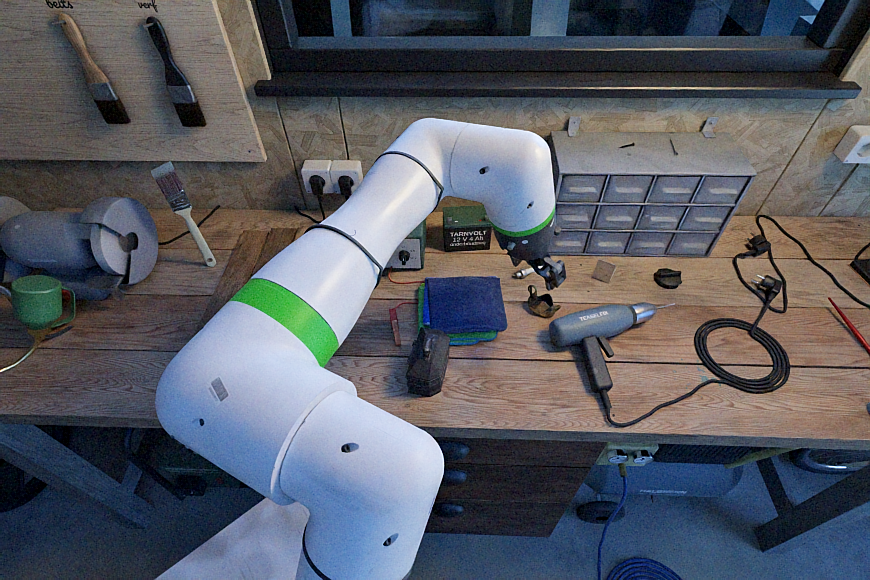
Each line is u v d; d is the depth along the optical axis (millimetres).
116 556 1553
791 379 925
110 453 1783
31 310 927
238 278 1112
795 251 1156
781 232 1201
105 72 1007
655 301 1060
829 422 866
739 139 1090
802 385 916
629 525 1590
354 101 1057
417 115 1077
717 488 1433
